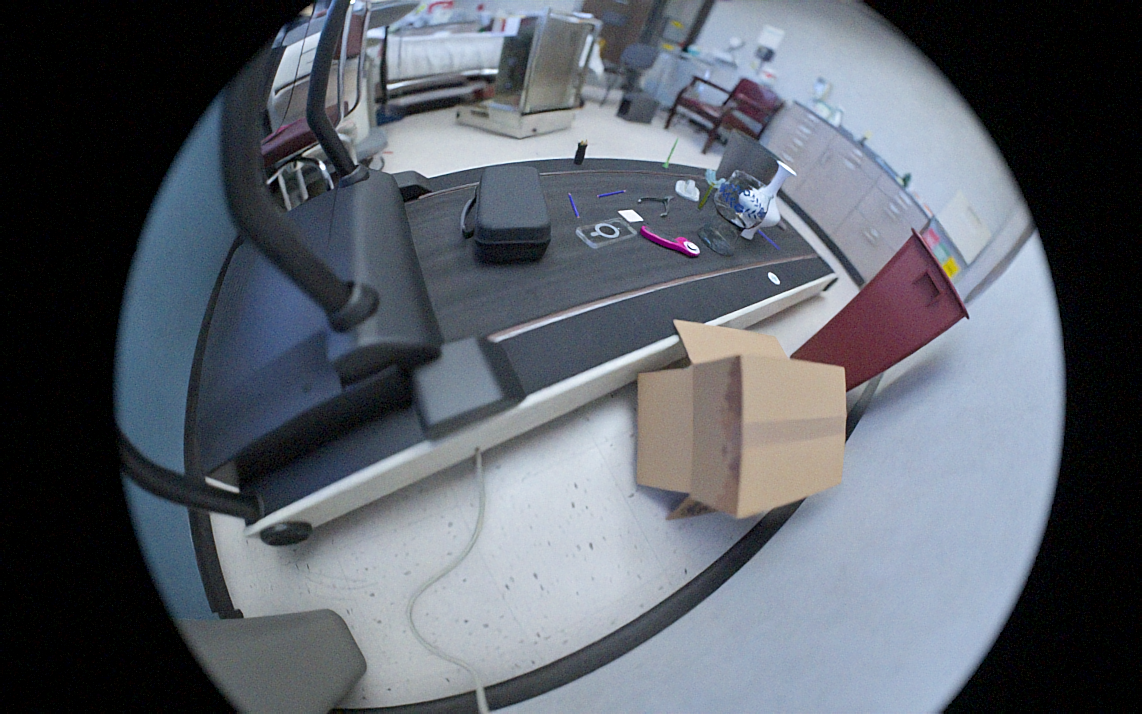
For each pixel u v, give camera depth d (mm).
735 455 401
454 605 433
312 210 367
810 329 1054
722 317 643
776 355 616
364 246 349
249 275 273
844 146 1073
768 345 631
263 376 245
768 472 399
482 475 502
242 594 232
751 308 692
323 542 399
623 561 544
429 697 317
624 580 527
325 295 241
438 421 357
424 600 421
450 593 442
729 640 289
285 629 172
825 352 773
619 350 532
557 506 565
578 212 700
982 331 293
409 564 444
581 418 654
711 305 650
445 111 1365
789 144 1434
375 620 368
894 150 868
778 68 1210
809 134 1253
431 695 321
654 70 2705
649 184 882
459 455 475
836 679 112
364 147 747
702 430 486
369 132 829
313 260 205
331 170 694
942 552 124
